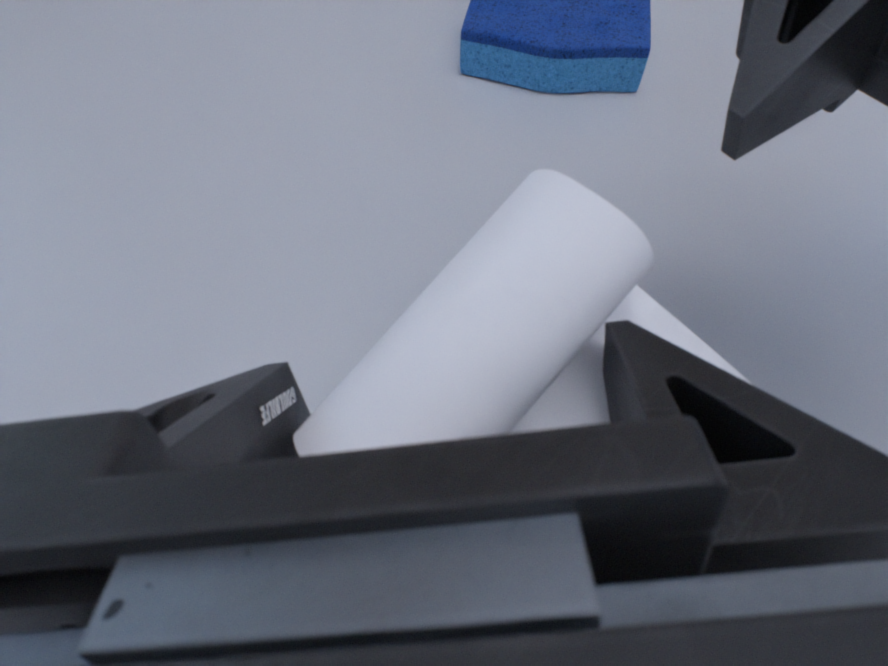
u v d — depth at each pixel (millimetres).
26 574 56
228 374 213
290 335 222
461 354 88
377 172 271
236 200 263
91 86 312
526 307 88
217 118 295
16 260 245
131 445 57
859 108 291
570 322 89
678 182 264
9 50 333
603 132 284
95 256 246
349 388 94
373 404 89
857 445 71
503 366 87
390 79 311
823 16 107
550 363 90
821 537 63
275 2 356
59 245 250
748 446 80
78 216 259
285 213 258
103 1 361
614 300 93
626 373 89
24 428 59
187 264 242
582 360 108
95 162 278
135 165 277
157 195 265
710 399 82
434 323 91
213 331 224
